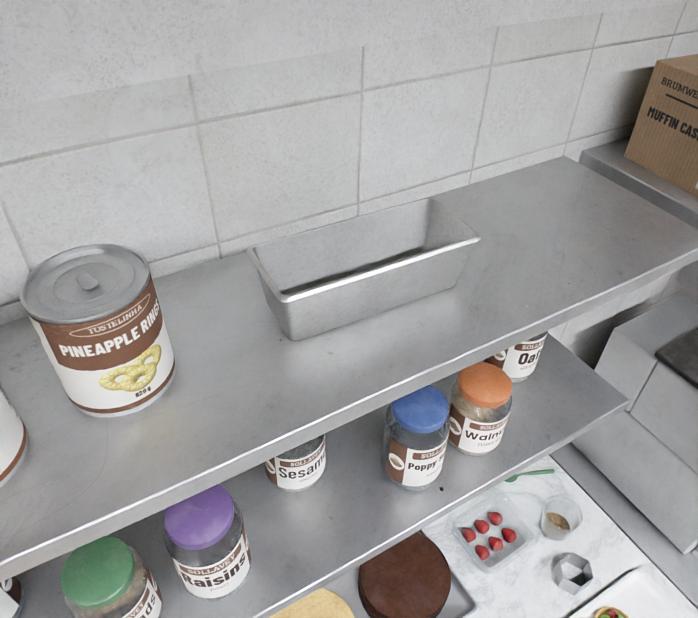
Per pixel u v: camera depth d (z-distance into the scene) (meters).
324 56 0.597
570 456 1.495
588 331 1.398
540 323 0.605
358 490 0.817
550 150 0.890
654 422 1.235
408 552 1.224
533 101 0.803
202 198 0.622
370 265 0.662
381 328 0.589
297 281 0.621
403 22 0.621
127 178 0.566
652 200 0.841
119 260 0.480
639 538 1.320
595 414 0.931
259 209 0.670
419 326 0.592
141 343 0.467
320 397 0.516
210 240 0.660
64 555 0.734
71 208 0.555
